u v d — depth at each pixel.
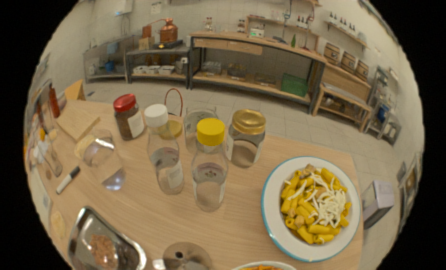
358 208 0.254
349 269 0.154
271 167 0.387
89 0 1.077
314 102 2.217
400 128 1.604
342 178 0.323
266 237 0.262
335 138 1.912
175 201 0.306
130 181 0.323
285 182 0.313
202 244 0.247
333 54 1.773
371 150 1.803
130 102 0.360
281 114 2.171
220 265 0.218
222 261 0.225
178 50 2.064
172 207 0.295
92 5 1.548
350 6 1.110
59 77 1.996
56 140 0.363
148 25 2.114
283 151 0.429
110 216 0.250
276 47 1.779
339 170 0.341
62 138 0.378
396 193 1.097
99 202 0.265
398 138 1.737
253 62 2.578
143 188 0.316
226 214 0.296
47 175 0.224
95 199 0.267
